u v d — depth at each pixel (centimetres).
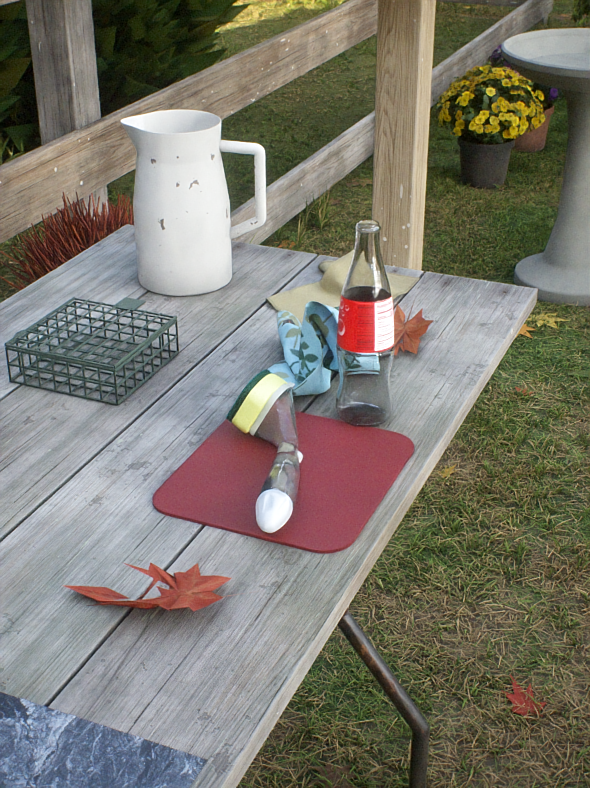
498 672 198.3
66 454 117.8
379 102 231.7
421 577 220.1
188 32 448.6
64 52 248.5
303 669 91.9
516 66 306.0
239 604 97.0
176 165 144.6
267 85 335.1
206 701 87.2
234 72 314.4
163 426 122.7
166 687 88.5
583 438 263.7
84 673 89.8
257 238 348.6
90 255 164.5
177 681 89.0
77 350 127.9
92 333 141.5
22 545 104.3
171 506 109.1
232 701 87.2
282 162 442.6
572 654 201.9
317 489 111.5
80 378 126.9
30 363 134.1
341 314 118.3
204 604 94.4
